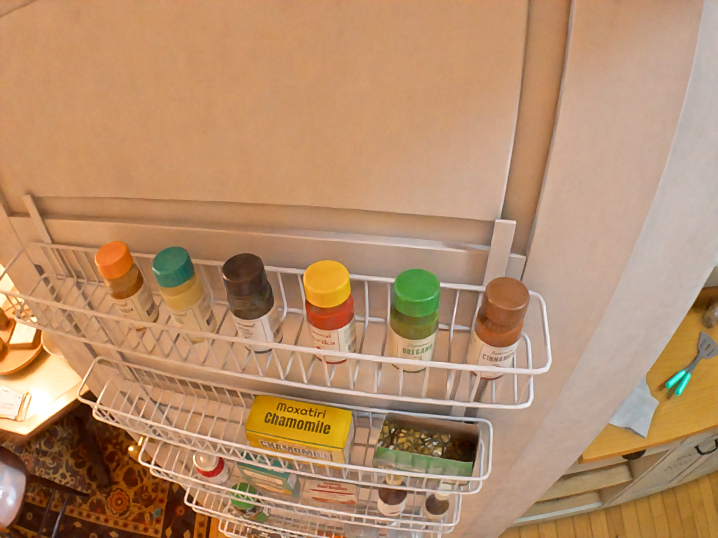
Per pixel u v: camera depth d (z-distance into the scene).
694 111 0.298
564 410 0.643
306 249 0.439
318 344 0.420
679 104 0.262
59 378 1.322
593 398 0.623
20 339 1.367
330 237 0.427
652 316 0.487
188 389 0.709
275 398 0.620
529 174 0.350
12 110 0.380
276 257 0.454
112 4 0.293
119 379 0.757
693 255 0.415
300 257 0.448
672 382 0.980
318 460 0.566
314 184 0.391
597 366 0.558
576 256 0.383
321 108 0.340
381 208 0.396
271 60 0.318
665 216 0.379
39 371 1.339
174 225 0.455
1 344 1.338
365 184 0.382
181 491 1.745
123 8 0.296
